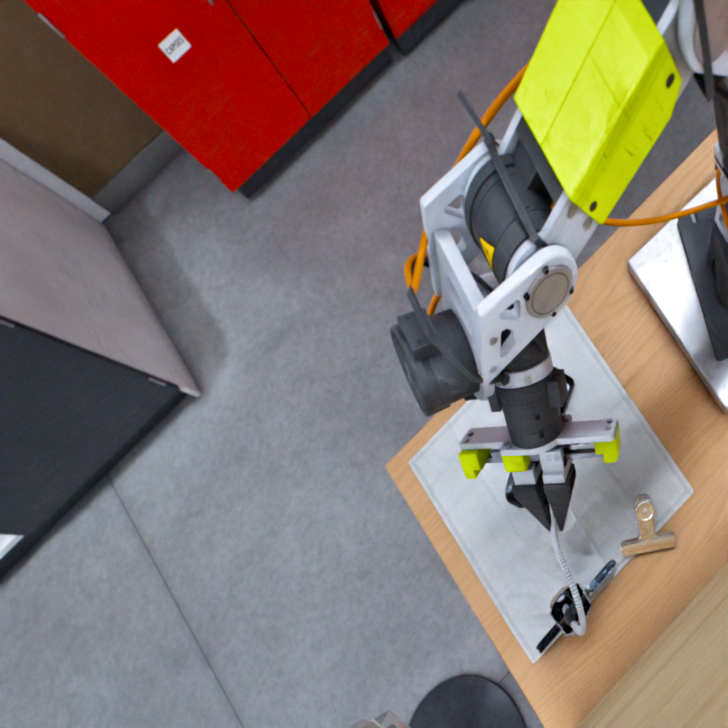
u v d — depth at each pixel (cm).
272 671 146.0
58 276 129.0
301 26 136.8
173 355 153.9
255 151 149.4
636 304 57.0
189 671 146.8
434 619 145.9
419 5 153.4
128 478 153.4
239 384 155.3
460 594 146.4
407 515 149.3
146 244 161.3
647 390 55.9
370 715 143.8
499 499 55.1
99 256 149.9
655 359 56.3
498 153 24.8
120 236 161.9
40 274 123.7
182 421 154.7
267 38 133.2
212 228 161.1
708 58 20.6
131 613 149.1
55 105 137.1
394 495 150.1
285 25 134.1
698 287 54.2
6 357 111.0
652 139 23.3
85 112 142.3
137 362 136.8
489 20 165.5
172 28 118.9
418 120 162.6
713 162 58.5
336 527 149.7
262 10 128.6
